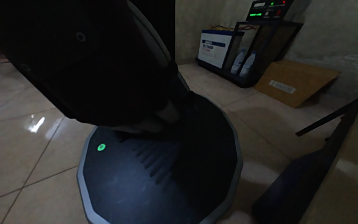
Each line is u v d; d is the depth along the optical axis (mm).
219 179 205
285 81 733
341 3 576
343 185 147
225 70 1132
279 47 895
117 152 249
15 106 747
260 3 673
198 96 447
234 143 269
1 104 767
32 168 414
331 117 419
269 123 619
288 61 804
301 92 671
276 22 586
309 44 734
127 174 212
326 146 219
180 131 300
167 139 280
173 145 266
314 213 124
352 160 175
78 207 325
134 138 282
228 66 1162
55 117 656
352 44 584
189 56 1502
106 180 203
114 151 251
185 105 72
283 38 853
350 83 628
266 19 672
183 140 278
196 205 174
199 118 341
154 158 238
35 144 501
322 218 121
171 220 160
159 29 213
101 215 164
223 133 295
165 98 52
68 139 527
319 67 692
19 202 330
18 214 308
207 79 1121
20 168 413
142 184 199
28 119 640
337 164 170
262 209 280
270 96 853
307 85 636
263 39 986
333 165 173
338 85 671
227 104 770
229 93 894
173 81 62
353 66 602
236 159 236
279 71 748
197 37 1359
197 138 282
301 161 372
